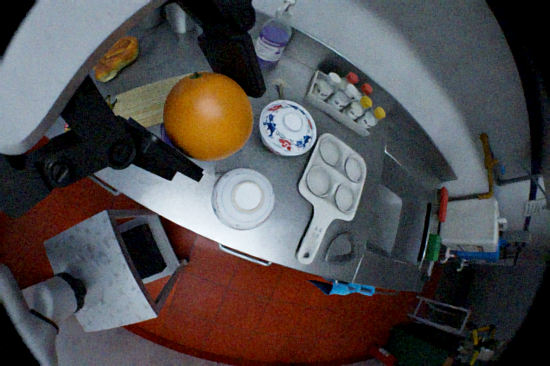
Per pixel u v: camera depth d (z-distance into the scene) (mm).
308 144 338
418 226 597
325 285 571
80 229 354
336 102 404
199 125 70
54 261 286
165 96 330
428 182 574
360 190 423
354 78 374
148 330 837
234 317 1048
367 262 418
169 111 70
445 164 512
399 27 236
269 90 411
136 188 295
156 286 939
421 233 567
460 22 125
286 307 1163
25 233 549
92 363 284
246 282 1121
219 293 1056
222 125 73
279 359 1057
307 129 328
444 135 421
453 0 96
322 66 442
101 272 355
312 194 382
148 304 386
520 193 275
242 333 1036
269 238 356
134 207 987
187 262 1036
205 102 67
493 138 270
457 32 150
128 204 976
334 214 390
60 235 317
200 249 1076
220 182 282
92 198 887
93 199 889
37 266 554
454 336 880
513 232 449
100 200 908
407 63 307
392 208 715
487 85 182
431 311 1759
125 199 974
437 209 552
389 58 325
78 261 311
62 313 147
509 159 254
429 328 1279
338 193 416
